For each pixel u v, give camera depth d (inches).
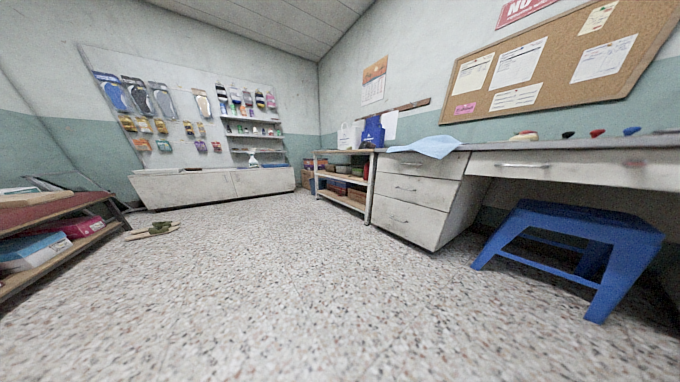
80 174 48.83
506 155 18.93
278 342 17.83
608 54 22.56
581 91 24.91
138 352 17.03
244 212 58.35
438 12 37.39
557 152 15.92
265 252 34.31
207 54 60.03
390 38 48.19
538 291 24.11
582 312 20.89
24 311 21.65
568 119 26.74
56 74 45.30
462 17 34.28
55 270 29.40
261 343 17.75
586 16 23.21
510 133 32.57
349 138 60.49
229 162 75.92
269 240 39.11
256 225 47.50
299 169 98.72
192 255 33.48
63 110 47.88
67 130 49.46
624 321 19.74
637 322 19.61
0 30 39.39
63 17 43.02
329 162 97.30
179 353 16.91
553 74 26.57
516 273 27.74
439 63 39.60
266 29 60.19
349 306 21.98
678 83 19.85
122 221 43.26
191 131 62.20
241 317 20.61
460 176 23.37
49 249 27.73
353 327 19.31
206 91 62.89
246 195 72.37
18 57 41.67
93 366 15.92
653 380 14.63
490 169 20.43
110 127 53.74
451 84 38.08
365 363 15.98
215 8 51.42
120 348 17.39
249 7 51.16
